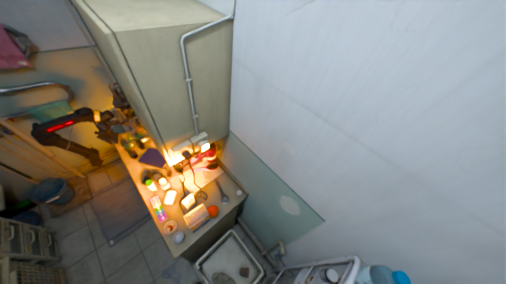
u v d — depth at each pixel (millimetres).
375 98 376
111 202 1915
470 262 394
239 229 1901
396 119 366
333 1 353
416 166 380
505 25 234
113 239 1699
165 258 1656
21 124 1454
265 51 539
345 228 648
